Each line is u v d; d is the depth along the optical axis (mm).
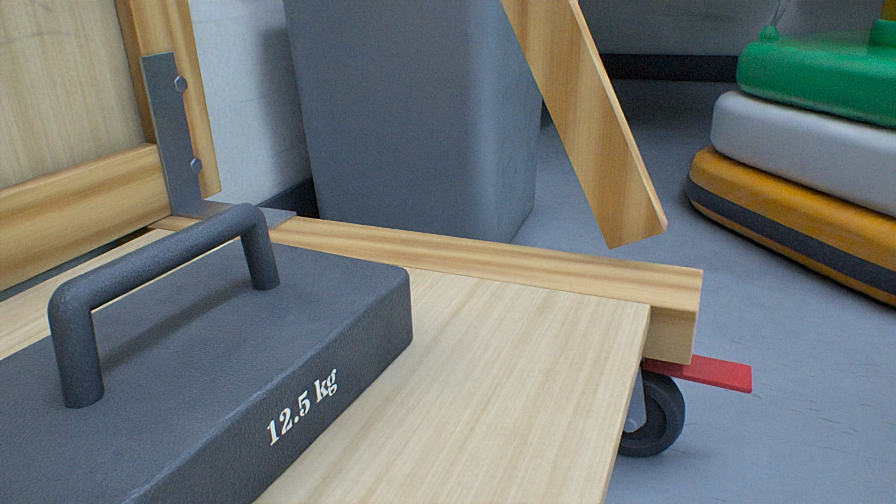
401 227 852
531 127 952
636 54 2116
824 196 805
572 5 452
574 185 1171
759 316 729
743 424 564
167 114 614
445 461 313
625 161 475
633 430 504
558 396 356
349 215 873
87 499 229
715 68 2040
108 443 256
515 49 803
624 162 475
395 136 797
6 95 498
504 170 843
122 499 229
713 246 907
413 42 738
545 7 455
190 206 653
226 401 279
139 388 290
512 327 424
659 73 2110
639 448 522
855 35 936
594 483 296
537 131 995
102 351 319
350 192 857
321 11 762
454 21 711
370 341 360
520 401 353
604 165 482
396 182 825
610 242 504
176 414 272
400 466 311
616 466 522
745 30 1978
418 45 737
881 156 717
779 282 802
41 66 520
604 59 2160
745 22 1970
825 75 788
